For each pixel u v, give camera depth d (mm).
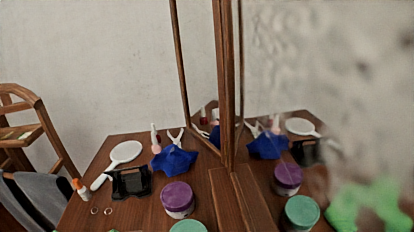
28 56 479
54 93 563
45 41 474
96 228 274
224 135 345
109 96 604
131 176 416
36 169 715
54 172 430
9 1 360
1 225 344
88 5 458
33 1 397
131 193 361
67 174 747
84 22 479
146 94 620
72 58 523
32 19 425
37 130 408
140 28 521
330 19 60
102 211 317
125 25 509
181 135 574
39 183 347
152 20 516
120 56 550
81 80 562
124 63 562
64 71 536
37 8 414
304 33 80
